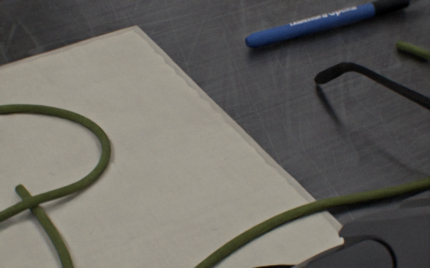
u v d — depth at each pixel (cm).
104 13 73.4
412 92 56.9
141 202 55.5
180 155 58.8
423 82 64.0
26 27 72.2
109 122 61.9
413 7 71.9
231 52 68.1
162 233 53.2
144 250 52.3
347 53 67.3
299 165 57.7
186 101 63.4
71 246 52.8
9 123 62.3
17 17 73.4
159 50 68.5
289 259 51.2
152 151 59.3
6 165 58.8
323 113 61.8
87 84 65.6
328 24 69.2
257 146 59.2
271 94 63.8
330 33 69.6
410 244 30.4
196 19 72.0
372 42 68.3
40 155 59.5
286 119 61.4
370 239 31.1
